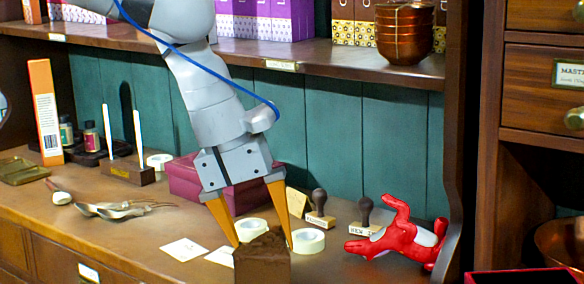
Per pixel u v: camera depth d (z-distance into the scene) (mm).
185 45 928
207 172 930
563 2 723
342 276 1001
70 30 1430
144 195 1340
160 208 1274
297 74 1277
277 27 1179
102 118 1725
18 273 1383
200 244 1123
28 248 1327
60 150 1530
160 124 1580
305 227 1167
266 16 1188
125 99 1643
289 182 1359
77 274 1224
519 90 777
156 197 1327
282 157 1355
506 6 767
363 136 1214
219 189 964
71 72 1764
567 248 933
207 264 1055
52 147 1522
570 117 718
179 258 1076
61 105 1761
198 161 927
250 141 923
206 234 1158
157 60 1529
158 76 1541
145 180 1390
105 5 835
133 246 1127
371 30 1084
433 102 1106
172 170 1312
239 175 926
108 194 1354
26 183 1434
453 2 831
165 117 1561
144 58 1557
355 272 1011
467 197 926
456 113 865
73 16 1562
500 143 815
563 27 729
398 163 1180
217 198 958
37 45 1685
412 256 1002
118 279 1138
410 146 1155
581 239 943
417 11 909
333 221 1154
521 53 765
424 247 993
